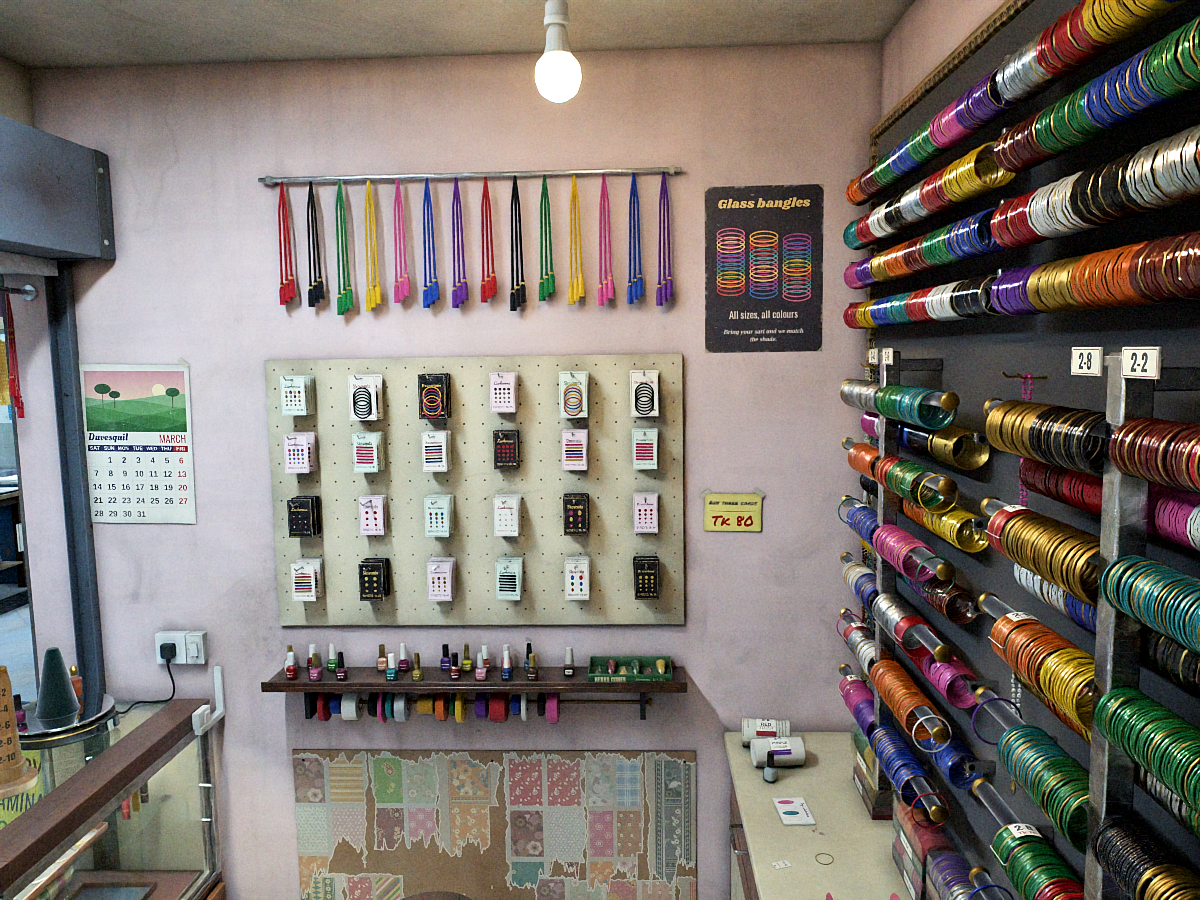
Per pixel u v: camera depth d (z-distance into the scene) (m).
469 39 2.073
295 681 2.265
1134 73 0.888
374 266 2.251
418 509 2.299
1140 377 0.824
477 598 2.319
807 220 2.190
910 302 1.624
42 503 2.359
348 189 2.232
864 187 1.957
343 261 2.217
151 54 2.139
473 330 2.258
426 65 2.190
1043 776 1.021
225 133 2.230
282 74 2.208
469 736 2.379
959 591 1.510
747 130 2.174
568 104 2.186
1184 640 0.756
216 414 2.311
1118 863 0.859
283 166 2.233
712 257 2.210
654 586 2.224
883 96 2.132
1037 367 1.294
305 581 2.262
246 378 2.297
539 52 2.171
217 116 2.226
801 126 2.168
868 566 2.162
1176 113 0.955
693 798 2.366
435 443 2.208
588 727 2.361
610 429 2.254
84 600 2.379
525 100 2.189
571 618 2.314
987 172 1.414
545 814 2.389
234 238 2.258
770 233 2.198
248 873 2.451
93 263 2.281
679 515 2.271
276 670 2.382
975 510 1.540
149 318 2.291
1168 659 0.863
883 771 1.785
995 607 1.195
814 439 2.251
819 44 2.145
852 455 1.905
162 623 2.381
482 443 2.273
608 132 2.189
